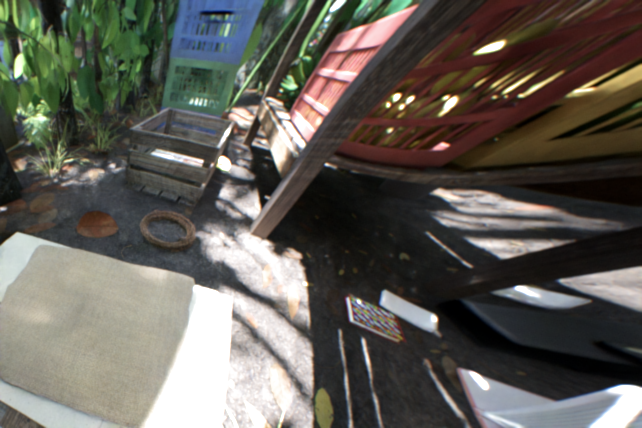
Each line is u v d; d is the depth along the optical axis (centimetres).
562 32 32.3
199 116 85.2
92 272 39.3
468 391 38.7
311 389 41.2
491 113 36.7
